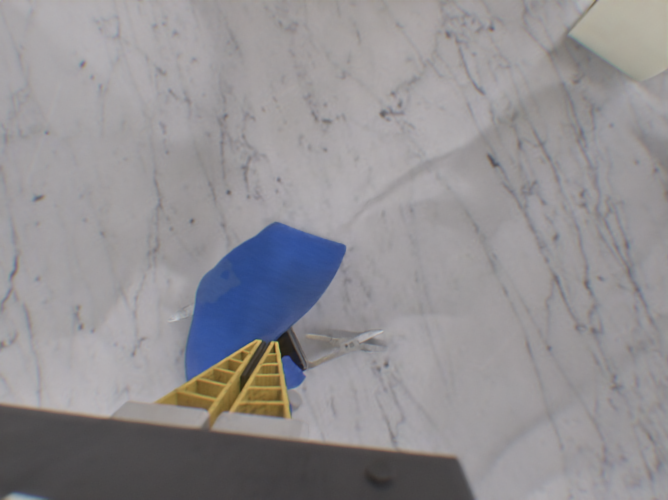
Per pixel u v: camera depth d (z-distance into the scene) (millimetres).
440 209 214
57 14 242
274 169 222
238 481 68
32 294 220
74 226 223
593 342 201
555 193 212
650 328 201
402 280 210
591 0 225
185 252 218
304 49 230
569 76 220
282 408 114
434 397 202
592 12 172
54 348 215
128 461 70
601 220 209
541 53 223
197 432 81
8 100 236
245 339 189
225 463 72
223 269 198
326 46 230
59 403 211
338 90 226
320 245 213
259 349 156
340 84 226
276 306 198
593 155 214
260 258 204
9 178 229
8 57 240
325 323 209
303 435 94
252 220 219
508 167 215
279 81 228
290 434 93
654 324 201
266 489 67
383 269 211
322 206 218
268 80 229
